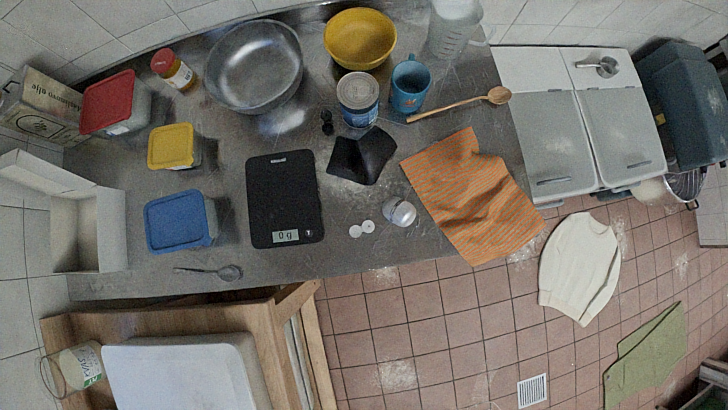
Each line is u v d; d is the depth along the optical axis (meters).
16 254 0.456
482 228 0.628
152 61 0.566
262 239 0.613
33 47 0.432
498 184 0.639
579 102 0.918
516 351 1.431
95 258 0.616
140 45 0.617
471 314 1.458
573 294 1.452
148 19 0.543
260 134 0.660
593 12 0.757
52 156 0.617
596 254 1.481
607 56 0.883
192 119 0.665
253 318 0.589
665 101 0.899
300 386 1.075
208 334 0.576
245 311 0.591
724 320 1.423
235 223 0.634
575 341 1.436
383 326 1.450
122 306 0.828
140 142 0.657
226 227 0.633
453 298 1.469
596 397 1.382
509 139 0.663
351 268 0.625
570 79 0.929
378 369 1.421
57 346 0.499
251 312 0.591
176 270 0.613
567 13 0.776
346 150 0.637
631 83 0.928
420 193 0.640
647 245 1.506
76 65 0.574
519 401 1.391
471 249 0.628
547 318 1.455
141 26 0.555
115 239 0.586
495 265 1.491
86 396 0.531
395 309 1.461
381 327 1.450
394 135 0.661
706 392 1.164
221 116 0.665
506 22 0.828
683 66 0.767
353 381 1.410
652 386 1.377
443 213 0.634
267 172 0.631
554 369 1.414
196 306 0.619
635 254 1.500
